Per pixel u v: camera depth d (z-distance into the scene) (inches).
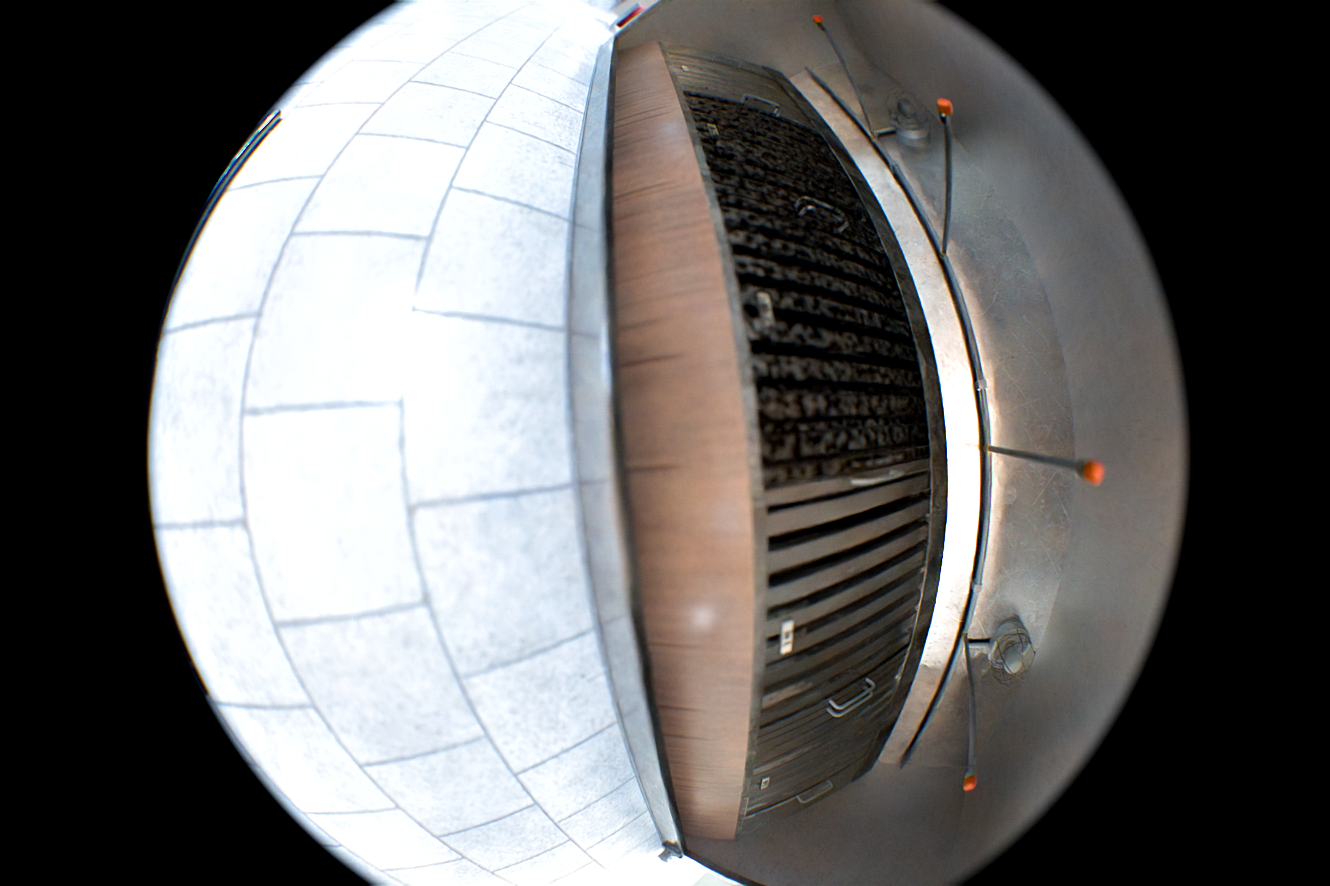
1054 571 10.24
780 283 16.36
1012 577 14.33
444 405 9.92
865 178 20.76
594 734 12.87
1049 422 11.89
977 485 18.30
